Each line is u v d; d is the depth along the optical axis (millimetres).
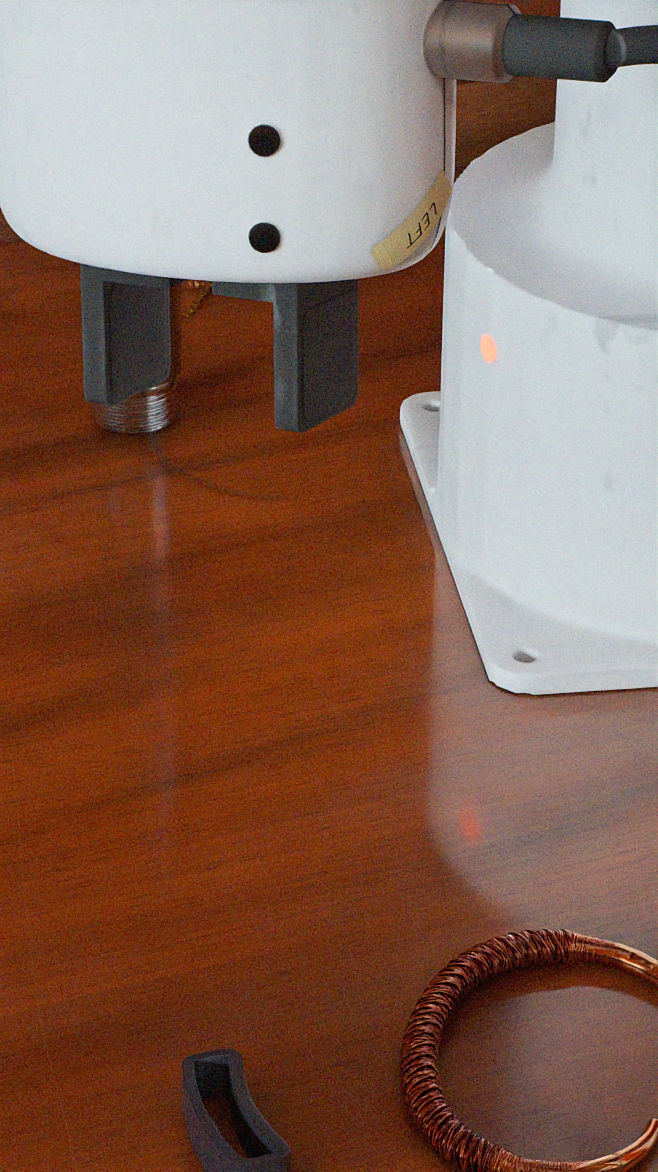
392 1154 581
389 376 830
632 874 651
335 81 487
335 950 630
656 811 669
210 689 708
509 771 681
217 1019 613
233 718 698
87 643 724
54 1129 587
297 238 496
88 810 670
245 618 733
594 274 698
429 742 691
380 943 632
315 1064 602
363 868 653
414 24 489
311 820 667
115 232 504
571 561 713
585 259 702
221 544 760
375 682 710
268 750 688
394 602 738
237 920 639
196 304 865
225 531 765
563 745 690
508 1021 612
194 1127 578
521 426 708
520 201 729
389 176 495
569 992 619
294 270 499
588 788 676
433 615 733
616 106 686
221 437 803
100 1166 578
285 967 626
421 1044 596
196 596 741
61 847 659
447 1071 600
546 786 677
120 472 789
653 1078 598
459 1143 574
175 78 490
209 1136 571
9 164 515
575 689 706
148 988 621
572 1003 617
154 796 674
